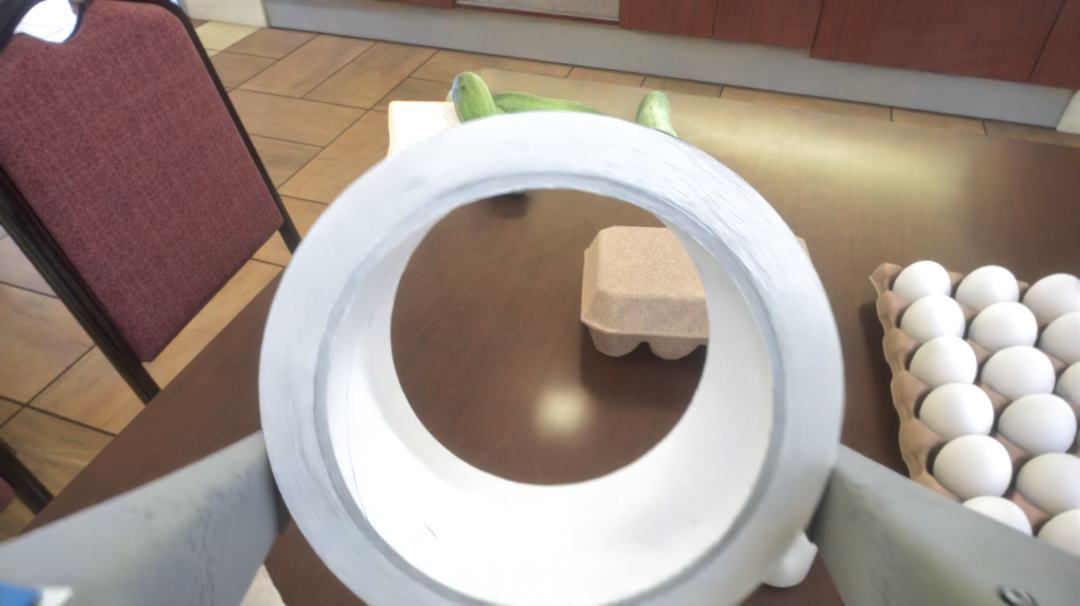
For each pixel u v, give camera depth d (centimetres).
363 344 14.4
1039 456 46.5
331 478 12.5
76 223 83.0
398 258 14.5
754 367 12.9
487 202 78.8
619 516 15.5
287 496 12.6
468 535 14.7
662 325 56.3
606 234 61.9
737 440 13.6
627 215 76.5
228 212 105.1
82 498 50.3
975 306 59.3
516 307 65.3
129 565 8.8
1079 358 54.2
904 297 61.0
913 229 73.8
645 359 60.0
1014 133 243.8
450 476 16.5
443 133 11.3
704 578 12.7
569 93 99.8
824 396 11.9
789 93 269.7
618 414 55.5
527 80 103.3
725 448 14.1
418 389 57.8
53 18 346.2
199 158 100.1
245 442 13.1
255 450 12.7
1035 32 226.0
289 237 120.9
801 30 247.8
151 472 52.0
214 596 10.7
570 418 55.3
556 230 74.5
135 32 90.5
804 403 12.0
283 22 328.0
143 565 9.0
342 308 11.9
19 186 78.2
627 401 56.5
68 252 83.2
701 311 55.6
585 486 17.4
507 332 62.8
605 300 56.4
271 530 12.9
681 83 278.1
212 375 59.3
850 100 263.6
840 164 84.0
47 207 80.2
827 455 12.1
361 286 11.9
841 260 70.0
